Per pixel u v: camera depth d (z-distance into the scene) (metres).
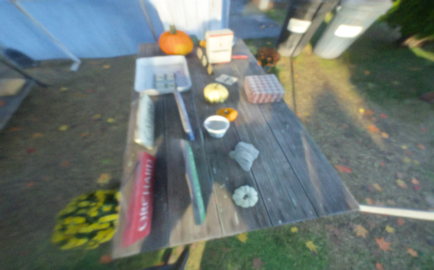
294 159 0.549
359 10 1.701
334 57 2.317
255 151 0.542
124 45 2.091
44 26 1.744
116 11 1.716
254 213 0.446
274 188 0.488
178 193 0.474
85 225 0.720
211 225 0.426
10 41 1.817
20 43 1.854
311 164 0.539
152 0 1.671
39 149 1.337
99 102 1.687
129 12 1.734
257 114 0.674
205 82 0.799
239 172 0.517
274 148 0.574
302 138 0.603
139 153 0.439
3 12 1.570
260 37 2.709
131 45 2.109
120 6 1.678
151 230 0.417
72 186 1.160
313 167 0.533
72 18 1.704
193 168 0.453
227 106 0.701
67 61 2.143
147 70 0.850
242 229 0.422
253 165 0.533
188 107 0.691
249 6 3.675
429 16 1.686
